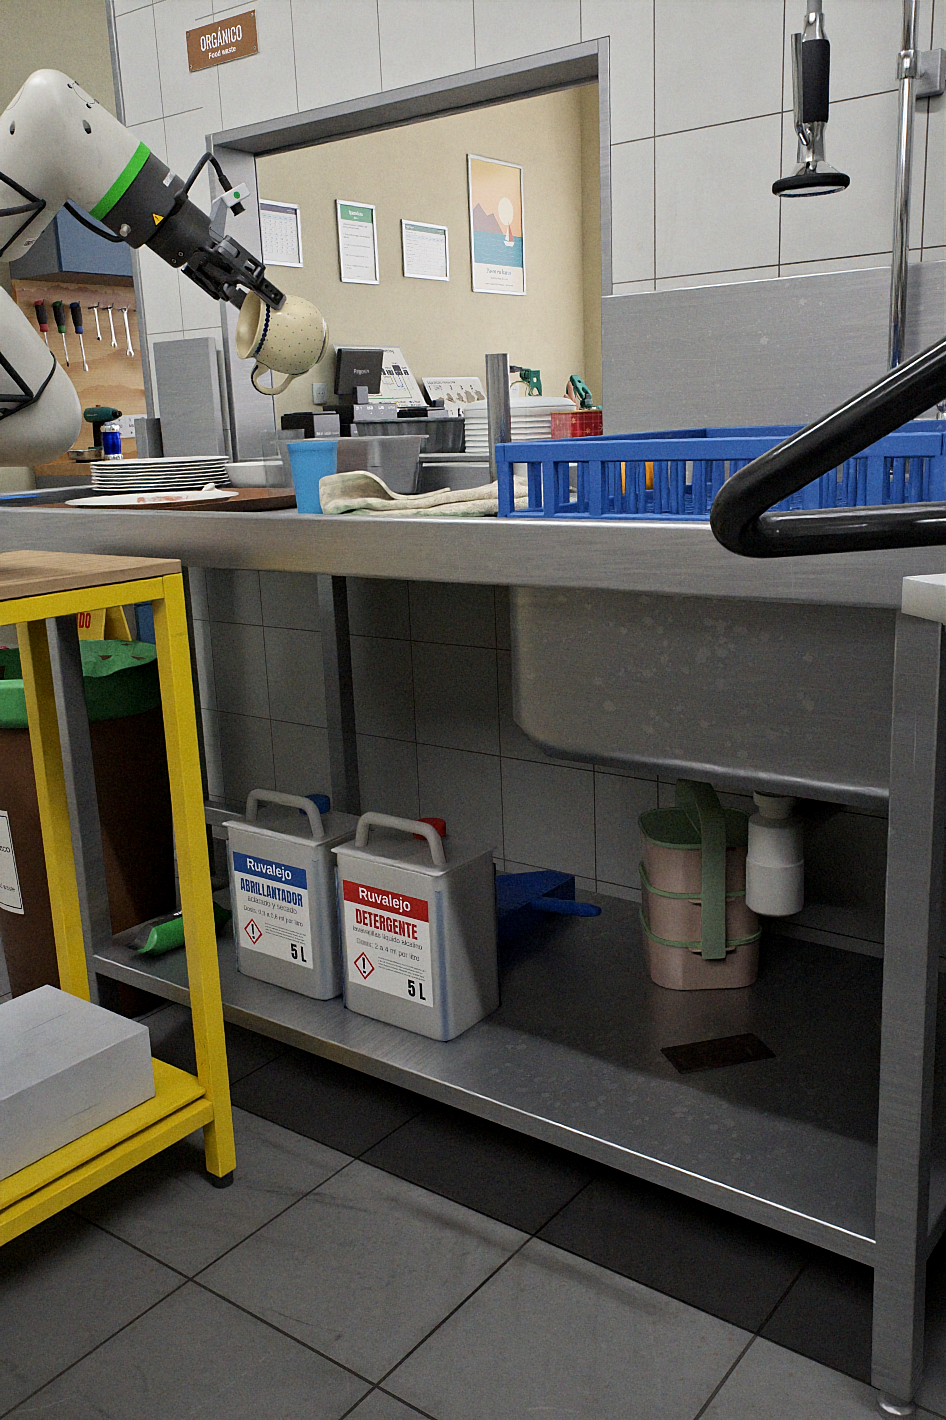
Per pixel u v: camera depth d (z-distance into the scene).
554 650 1.390
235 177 2.461
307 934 1.780
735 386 1.831
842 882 1.930
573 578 1.261
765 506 0.733
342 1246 1.577
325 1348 1.407
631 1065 1.588
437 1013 1.656
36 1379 1.383
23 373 1.249
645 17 1.841
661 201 1.882
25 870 2.098
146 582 1.492
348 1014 1.755
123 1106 1.616
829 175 1.349
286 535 1.495
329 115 2.224
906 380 0.665
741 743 1.274
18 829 2.078
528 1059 1.613
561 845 2.245
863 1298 1.451
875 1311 1.258
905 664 1.105
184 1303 1.489
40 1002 1.718
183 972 1.912
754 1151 1.397
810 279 1.734
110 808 2.096
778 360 1.784
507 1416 1.303
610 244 1.945
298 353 1.579
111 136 1.424
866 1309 1.434
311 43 2.218
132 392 4.573
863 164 1.698
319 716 2.555
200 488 2.330
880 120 1.674
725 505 0.742
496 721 2.277
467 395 6.055
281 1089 1.950
